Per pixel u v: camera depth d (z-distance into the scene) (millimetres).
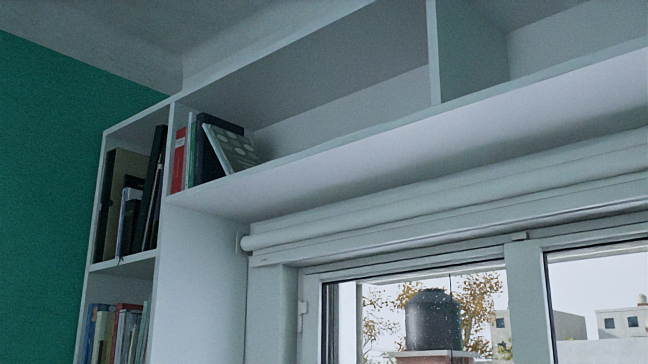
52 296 1686
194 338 1521
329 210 1500
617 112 1022
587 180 1074
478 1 1201
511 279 1224
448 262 1348
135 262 1588
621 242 1122
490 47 1236
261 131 1798
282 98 1609
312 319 1563
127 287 1801
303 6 1797
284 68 1458
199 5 1842
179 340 1489
